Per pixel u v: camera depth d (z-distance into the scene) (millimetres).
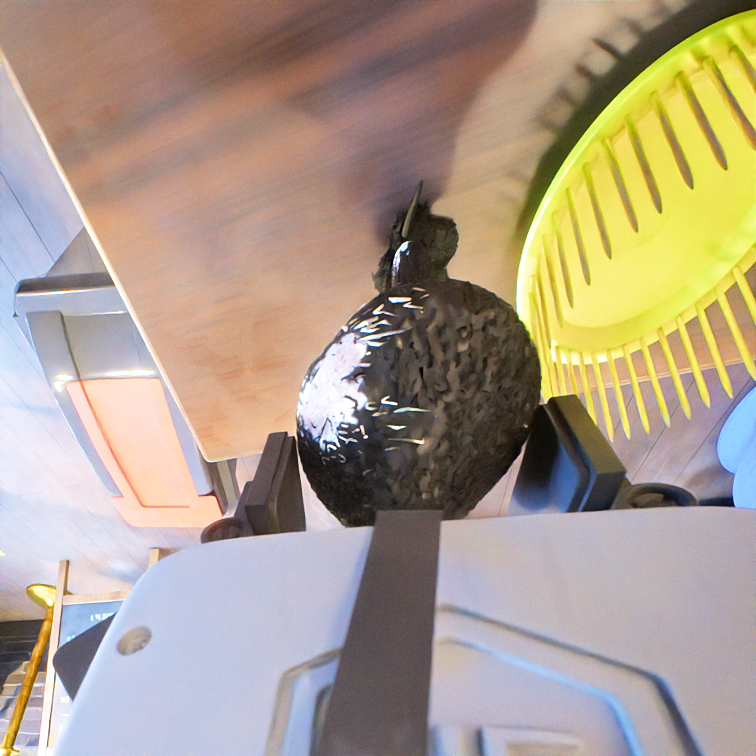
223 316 184
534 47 115
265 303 177
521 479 112
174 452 732
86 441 733
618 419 1073
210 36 119
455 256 157
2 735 2350
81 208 156
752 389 970
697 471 1184
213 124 134
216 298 178
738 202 132
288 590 55
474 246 154
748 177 127
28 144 739
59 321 602
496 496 1343
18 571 2094
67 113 135
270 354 196
